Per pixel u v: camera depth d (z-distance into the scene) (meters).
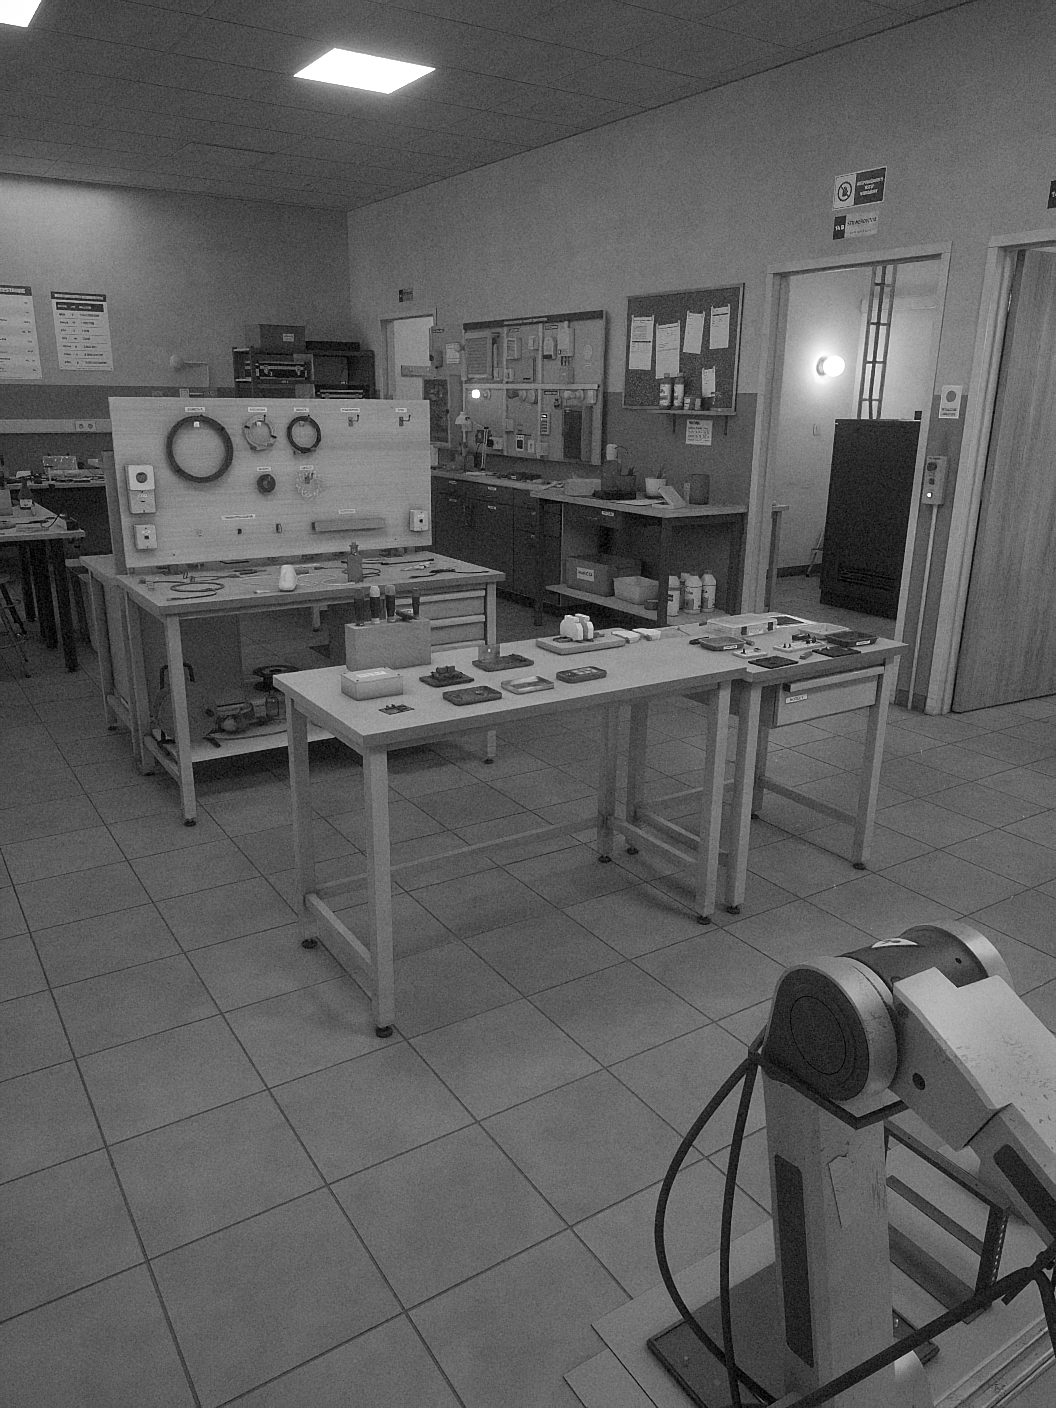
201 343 8.871
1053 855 3.370
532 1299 1.691
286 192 8.397
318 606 6.323
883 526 6.879
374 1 4.261
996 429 4.494
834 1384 0.405
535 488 6.742
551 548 6.713
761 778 3.563
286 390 9.377
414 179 7.815
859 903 3.032
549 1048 2.341
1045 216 4.058
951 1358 1.593
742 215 5.367
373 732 2.121
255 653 5.814
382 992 2.331
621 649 2.842
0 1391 1.524
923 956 0.459
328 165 7.371
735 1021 2.451
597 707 2.475
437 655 2.749
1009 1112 0.396
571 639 2.840
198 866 3.209
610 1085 2.218
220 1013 2.459
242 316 8.999
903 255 4.598
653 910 2.974
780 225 5.168
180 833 3.446
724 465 5.756
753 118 5.208
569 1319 1.656
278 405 3.816
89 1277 1.721
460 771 4.045
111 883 3.091
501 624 6.629
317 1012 2.464
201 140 6.682
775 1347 1.592
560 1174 1.963
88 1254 1.767
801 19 4.398
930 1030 0.416
